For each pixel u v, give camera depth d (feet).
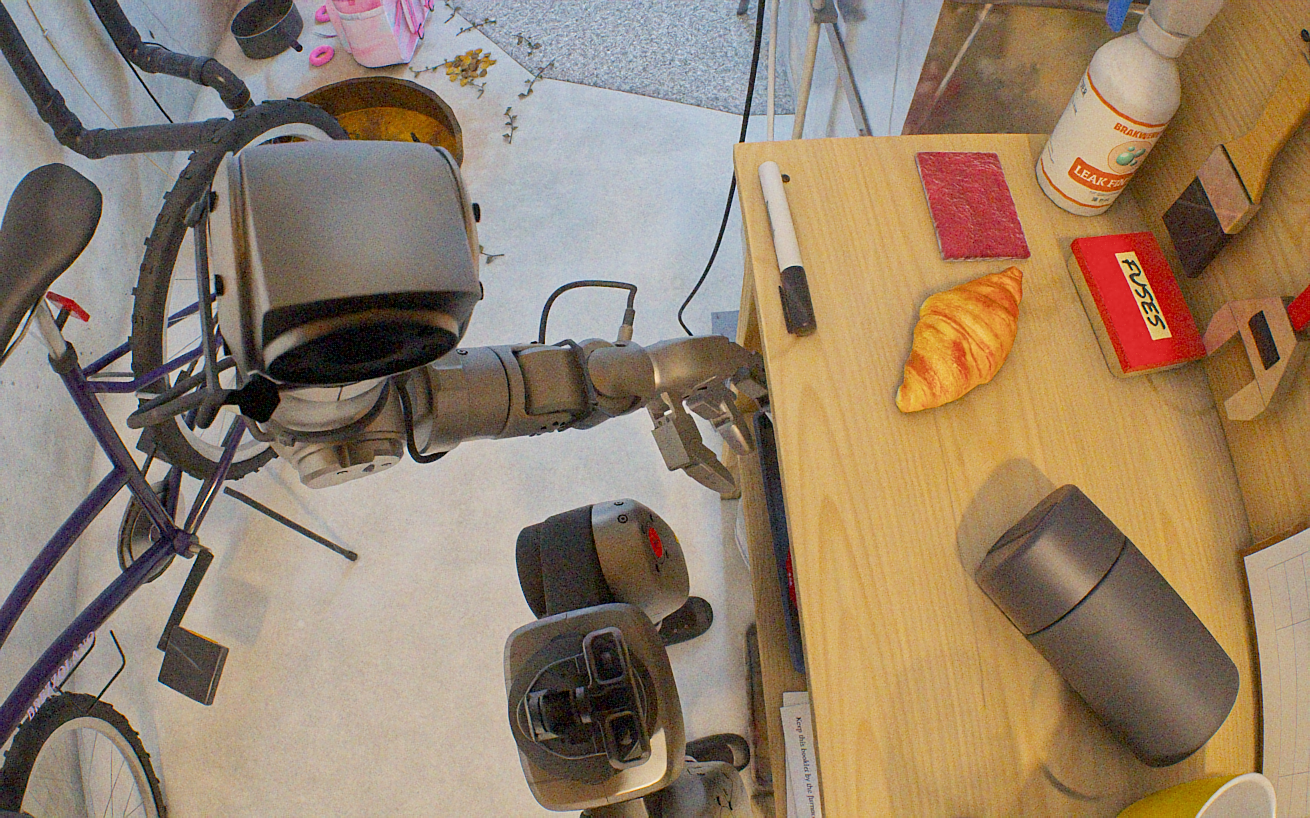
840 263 1.635
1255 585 1.212
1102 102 1.389
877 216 1.689
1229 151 1.205
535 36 5.924
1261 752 1.086
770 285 1.615
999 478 1.417
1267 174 1.118
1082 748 1.189
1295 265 1.140
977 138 1.791
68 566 3.957
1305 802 0.842
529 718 1.311
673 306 4.774
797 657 2.559
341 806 3.531
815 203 1.707
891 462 1.439
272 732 3.693
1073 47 1.881
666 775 1.429
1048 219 1.682
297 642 3.916
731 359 1.825
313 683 3.819
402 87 5.791
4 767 1.814
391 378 1.242
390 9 5.341
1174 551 1.335
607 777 1.349
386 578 4.075
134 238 5.028
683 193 5.158
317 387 0.767
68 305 2.104
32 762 1.991
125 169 4.864
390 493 4.289
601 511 1.884
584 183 5.220
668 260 4.923
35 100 3.443
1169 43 1.206
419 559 4.120
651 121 5.458
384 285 0.558
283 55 6.026
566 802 1.404
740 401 2.866
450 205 0.651
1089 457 1.428
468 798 3.568
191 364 3.306
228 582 4.061
